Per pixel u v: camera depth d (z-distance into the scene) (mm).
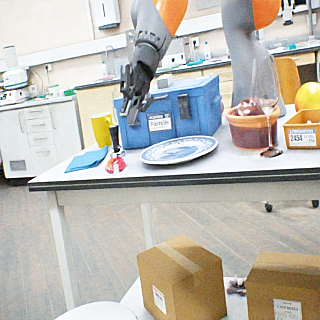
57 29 5238
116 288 2674
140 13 1195
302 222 3013
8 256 3442
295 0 3717
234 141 1403
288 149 1272
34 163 5132
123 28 4879
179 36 4632
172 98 1546
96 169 1481
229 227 3161
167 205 3804
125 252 3109
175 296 1601
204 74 3977
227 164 1251
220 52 4470
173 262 1740
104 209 4016
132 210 3855
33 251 3439
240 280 1880
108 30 4961
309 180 1152
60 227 1537
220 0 4356
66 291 1593
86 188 1401
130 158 1531
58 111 4822
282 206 3322
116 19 4782
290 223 3033
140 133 1621
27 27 5411
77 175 1456
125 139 1649
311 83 1458
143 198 1377
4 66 5620
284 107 1701
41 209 4368
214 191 1272
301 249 2681
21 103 5027
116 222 3666
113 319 1245
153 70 1155
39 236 3708
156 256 1815
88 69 5184
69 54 5175
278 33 4217
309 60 3584
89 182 1390
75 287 1602
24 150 5151
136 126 1620
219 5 4389
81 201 1482
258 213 3288
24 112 5024
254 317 1616
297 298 1514
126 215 3771
